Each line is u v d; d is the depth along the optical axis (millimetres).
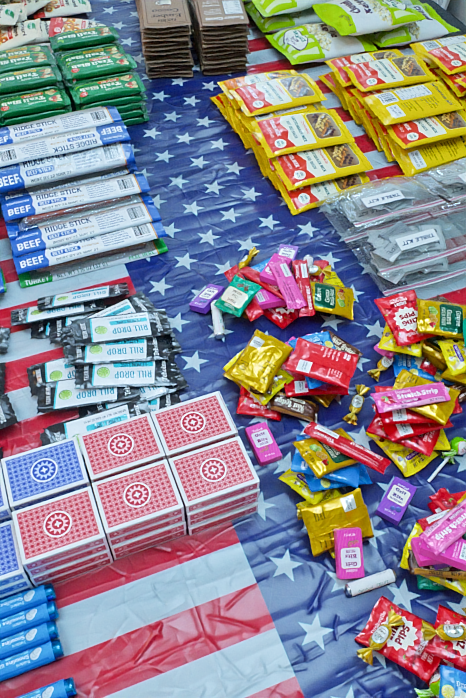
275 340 949
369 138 1366
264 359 928
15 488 798
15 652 745
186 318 1066
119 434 845
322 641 767
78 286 1107
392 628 763
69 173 1190
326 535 816
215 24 1427
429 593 802
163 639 768
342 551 802
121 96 1337
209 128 1386
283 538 843
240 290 1028
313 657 757
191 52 1574
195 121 1401
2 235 1182
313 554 816
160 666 750
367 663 753
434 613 788
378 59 1442
